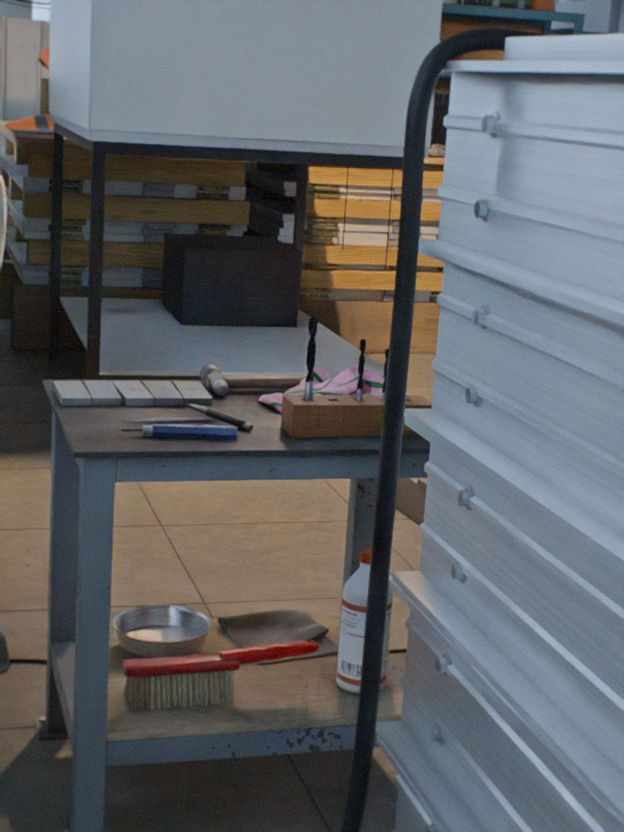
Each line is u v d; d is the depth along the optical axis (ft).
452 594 5.179
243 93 12.167
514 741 4.592
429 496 5.404
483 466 4.606
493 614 4.817
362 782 5.329
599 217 3.936
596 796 3.867
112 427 6.080
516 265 4.470
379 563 5.120
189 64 11.993
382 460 5.043
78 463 5.956
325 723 6.332
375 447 6.029
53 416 6.885
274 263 15.144
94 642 5.921
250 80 12.155
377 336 18.207
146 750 6.113
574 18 30.495
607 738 4.037
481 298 4.898
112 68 11.841
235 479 5.925
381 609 5.165
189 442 5.912
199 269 14.953
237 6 11.978
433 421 5.157
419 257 18.044
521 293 4.582
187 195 17.278
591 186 3.981
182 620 7.168
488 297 4.839
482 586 4.867
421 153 4.785
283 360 13.490
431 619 5.077
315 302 17.882
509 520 4.687
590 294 3.903
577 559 4.213
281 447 5.927
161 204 17.083
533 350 4.496
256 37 12.081
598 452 4.058
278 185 17.721
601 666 4.070
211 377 6.888
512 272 4.288
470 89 4.831
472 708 4.971
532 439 4.506
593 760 4.015
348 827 5.373
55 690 7.154
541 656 4.454
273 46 12.135
